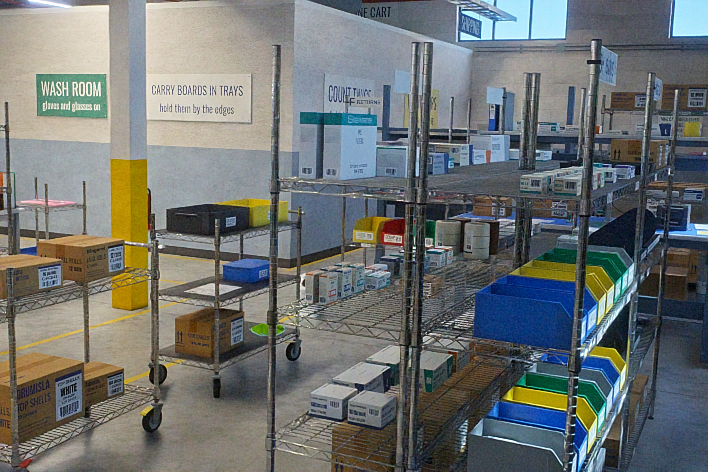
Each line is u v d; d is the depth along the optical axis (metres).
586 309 2.384
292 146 8.333
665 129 5.718
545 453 2.176
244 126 8.552
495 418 2.399
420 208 2.210
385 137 7.149
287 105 8.299
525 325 2.160
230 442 3.890
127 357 5.209
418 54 2.169
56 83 9.610
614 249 3.137
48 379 3.415
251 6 8.353
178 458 3.690
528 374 2.829
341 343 5.686
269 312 2.456
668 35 11.998
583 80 12.596
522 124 3.261
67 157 9.682
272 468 2.530
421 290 2.243
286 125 8.330
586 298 2.381
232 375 4.906
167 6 8.809
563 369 2.940
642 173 3.083
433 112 11.881
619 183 2.682
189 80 8.777
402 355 2.283
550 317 2.127
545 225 5.649
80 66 9.437
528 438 2.334
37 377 3.365
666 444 4.025
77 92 9.484
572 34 12.591
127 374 4.867
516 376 3.390
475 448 2.260
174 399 4.460
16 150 10.035
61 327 5.894
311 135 2.452
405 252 2.244
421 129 2.185
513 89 13.085
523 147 3.271
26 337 5.605
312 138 2.451
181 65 8.815
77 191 9.673
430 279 3.068
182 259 8.864
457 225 3.574
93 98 9.389
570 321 2.105
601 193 2.239
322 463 3.681
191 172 8.917
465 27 9.658
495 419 2.401
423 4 13.582
